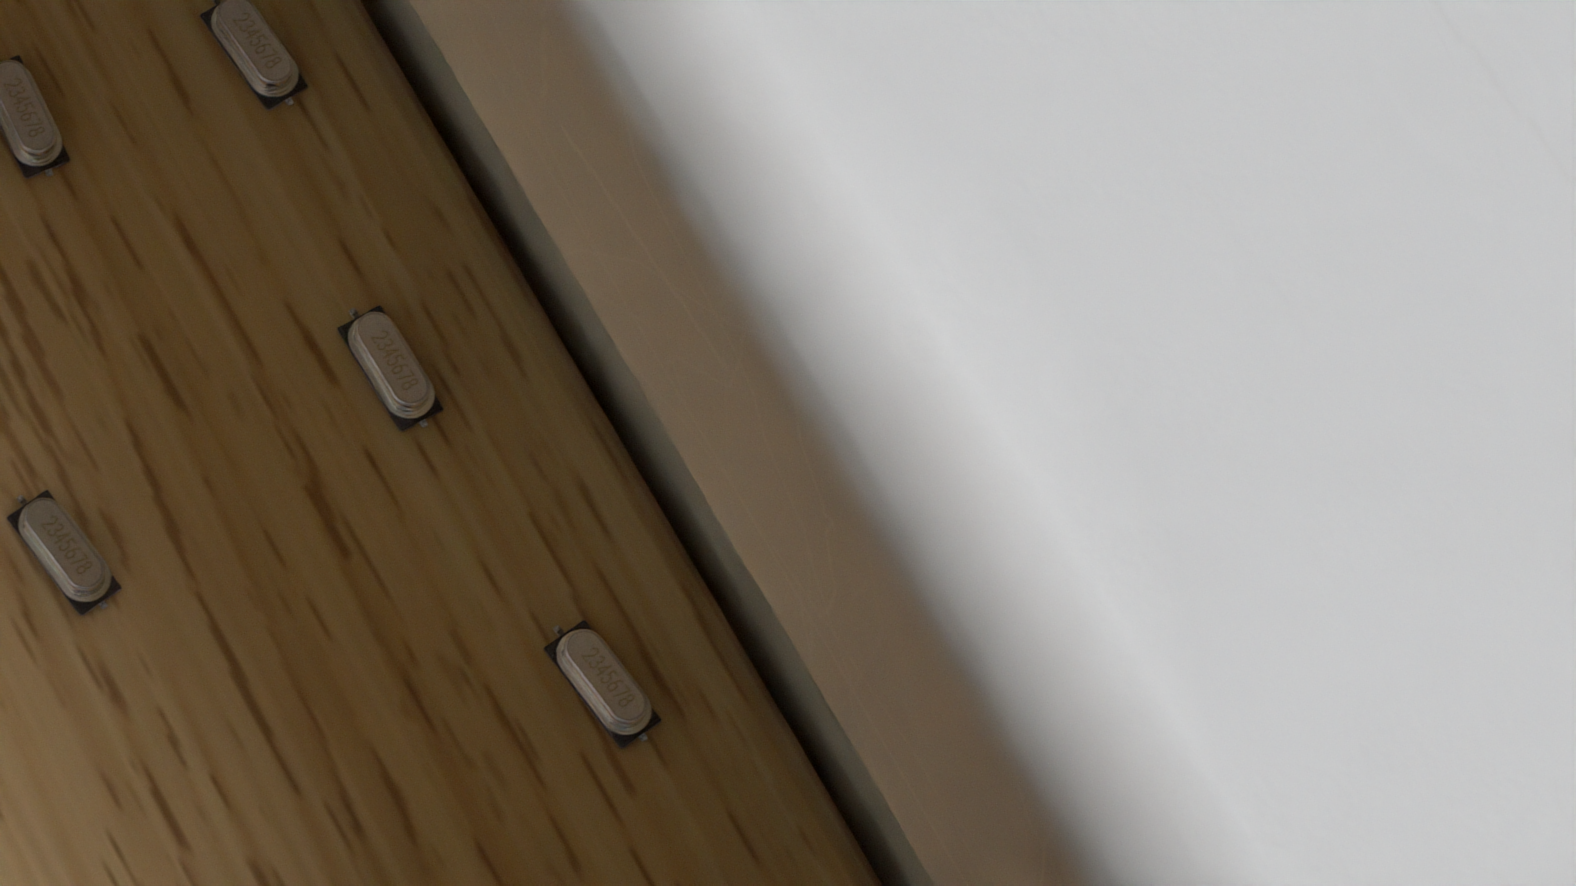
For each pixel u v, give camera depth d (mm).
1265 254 200
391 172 428
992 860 207
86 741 414
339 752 413
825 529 207
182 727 414
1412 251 200
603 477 420
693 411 218
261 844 411
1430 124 201
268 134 429
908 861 409
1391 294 199
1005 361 199
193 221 427
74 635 417
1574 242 200
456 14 223
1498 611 196
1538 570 196
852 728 218
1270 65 202
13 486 420
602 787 412
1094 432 198
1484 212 200
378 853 411
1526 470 197
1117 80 202
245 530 419
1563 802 193
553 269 426
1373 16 203
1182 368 199
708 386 213
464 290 425
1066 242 200
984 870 209
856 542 204
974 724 200
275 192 428
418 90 440
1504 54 202
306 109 430
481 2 218
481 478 420
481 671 415
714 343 209
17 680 415
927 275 200
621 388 423
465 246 426
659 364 219
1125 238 200
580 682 414
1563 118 201
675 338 215
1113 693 195
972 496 198
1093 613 196
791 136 202
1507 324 199
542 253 427
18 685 415
